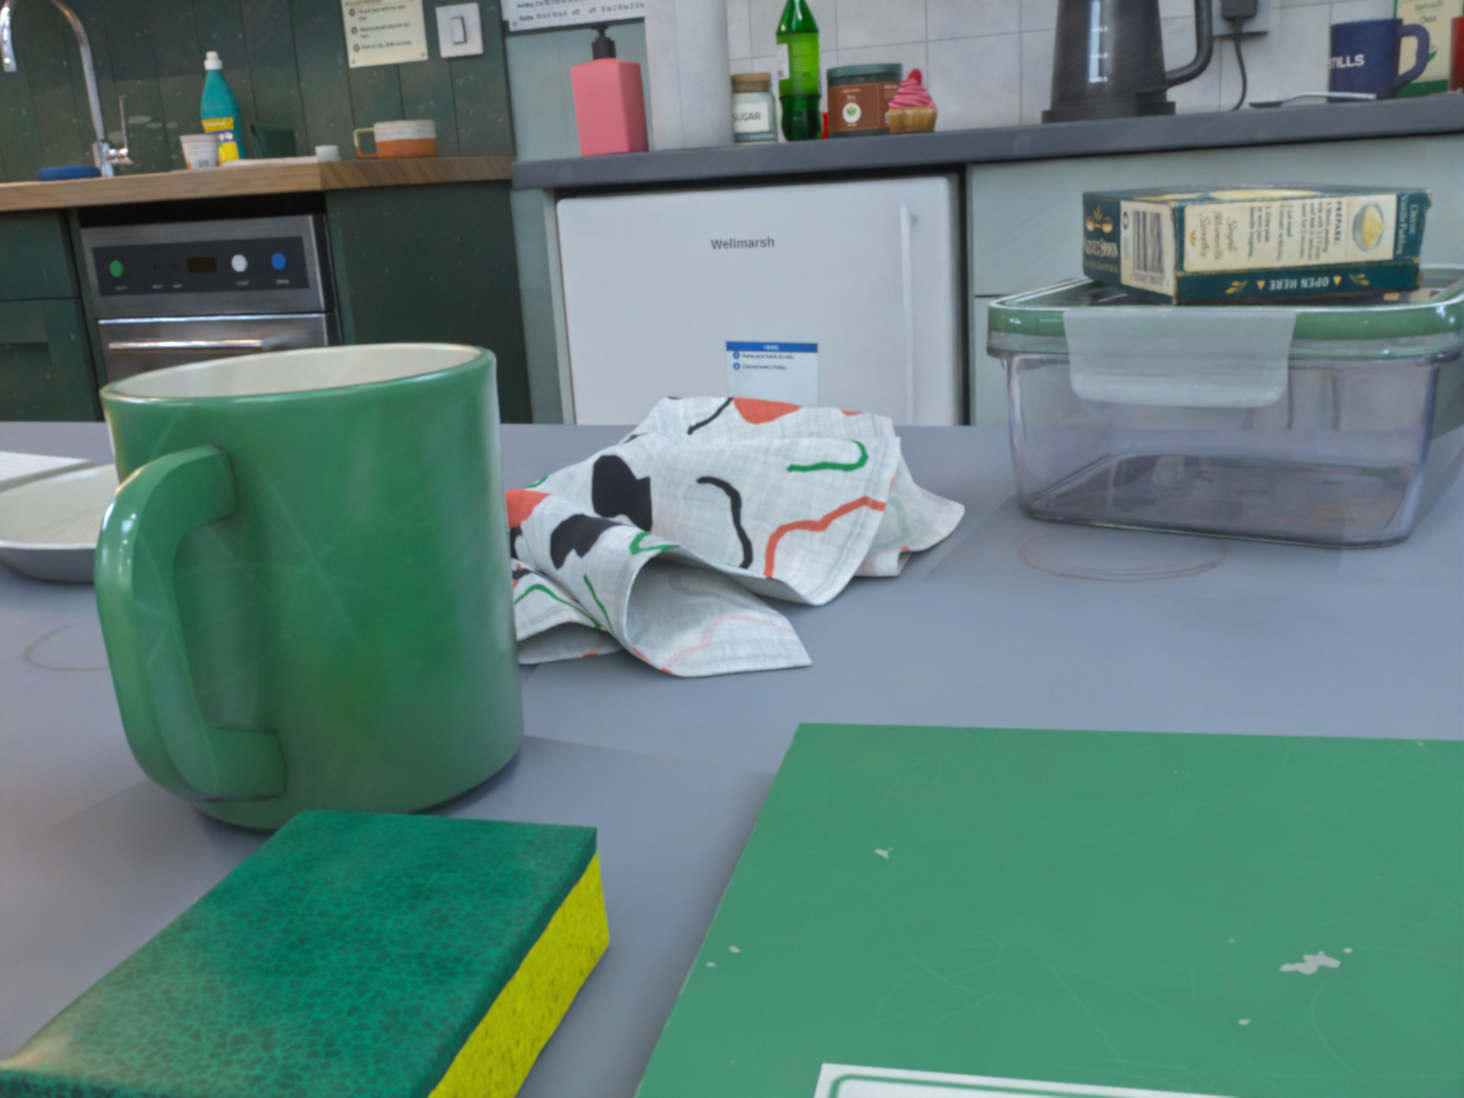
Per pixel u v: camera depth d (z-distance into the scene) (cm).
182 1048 18.5
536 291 265.0
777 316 187.2
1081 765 28.1
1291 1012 19.7
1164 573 44.2
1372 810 25.4
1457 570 42.6
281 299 218.9
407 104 262.1
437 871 22.8
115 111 285.8
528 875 22.5
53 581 52.0
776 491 44.8
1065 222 172.5
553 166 191.2
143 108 283.2
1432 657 35.8
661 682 37.6
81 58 285.3
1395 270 47.6
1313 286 47.7
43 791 33.1
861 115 190.3
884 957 21.8
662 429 56.0
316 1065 18.0
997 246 176.1
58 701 39.2
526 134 257.2
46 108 291.7
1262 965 20.9
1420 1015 19.5
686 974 23.8
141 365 232.2
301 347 220.0
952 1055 19.3
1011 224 174.8
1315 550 45.6
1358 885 22.9
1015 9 221.0
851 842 25.5
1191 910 22.5
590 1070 21.4
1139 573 44.4
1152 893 23.1
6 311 239.2
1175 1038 19.3
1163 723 32.8
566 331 202.8
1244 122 159.8
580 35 248.5
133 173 288.3
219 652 28.3
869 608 42.7
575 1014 22.9
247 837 30.0
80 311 235.1
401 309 229.6
